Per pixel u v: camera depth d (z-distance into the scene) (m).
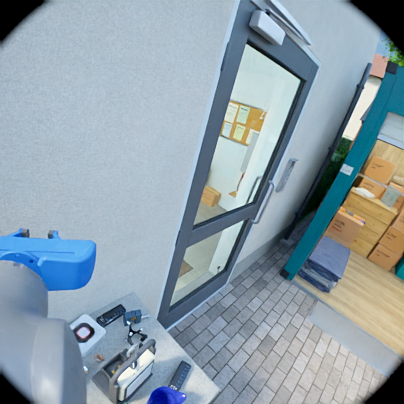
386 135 1.772
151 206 0.880
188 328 1.833
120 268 0.935
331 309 2.364
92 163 0.611
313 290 2.577
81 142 0.559
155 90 0.636
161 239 1.048
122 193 0.743
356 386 1.608
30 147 0.474
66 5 0.372
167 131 0.748
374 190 3.649
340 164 4.776
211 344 1.753
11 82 0.382
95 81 0.505
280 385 1.562
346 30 1.402
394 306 2.618
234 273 2.364
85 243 0.345
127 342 0.872
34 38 0.368
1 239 0.298
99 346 0.826
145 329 0.942
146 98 0.629
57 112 0.480
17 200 0.507
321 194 4.767
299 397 1.494
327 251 2.844
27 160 0.483
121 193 0.740
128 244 0.895
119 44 0.497
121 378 0.603
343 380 1.657
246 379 1.559
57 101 0.468
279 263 2.923
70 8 0.381
